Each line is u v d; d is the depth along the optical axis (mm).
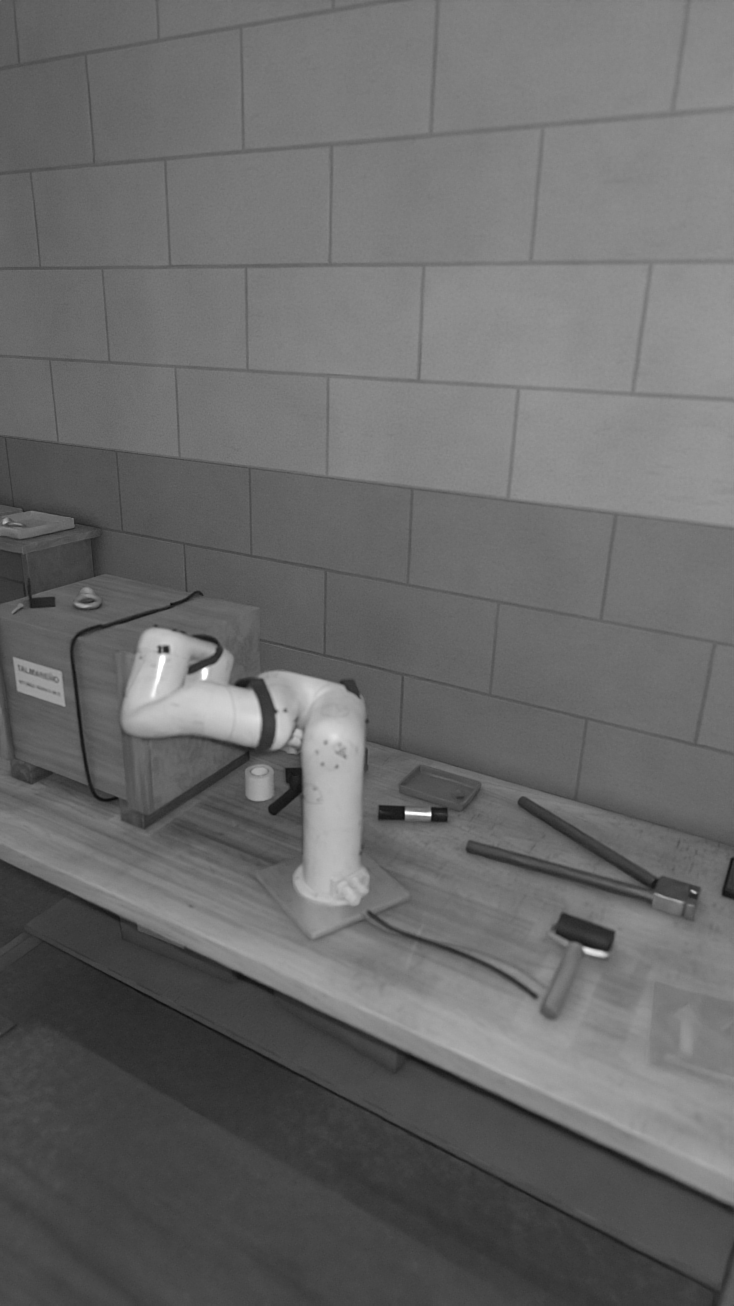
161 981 1746
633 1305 1359
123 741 1435
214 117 1597
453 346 1500
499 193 1383
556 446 1463
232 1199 1503
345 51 1437
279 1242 1435
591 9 1240
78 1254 1406
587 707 1584
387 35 1395
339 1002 1145
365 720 1297
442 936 1266
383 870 1400
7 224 1941
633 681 1523
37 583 2006
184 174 1668
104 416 1973
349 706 1272
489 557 1591
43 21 1723
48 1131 1619
